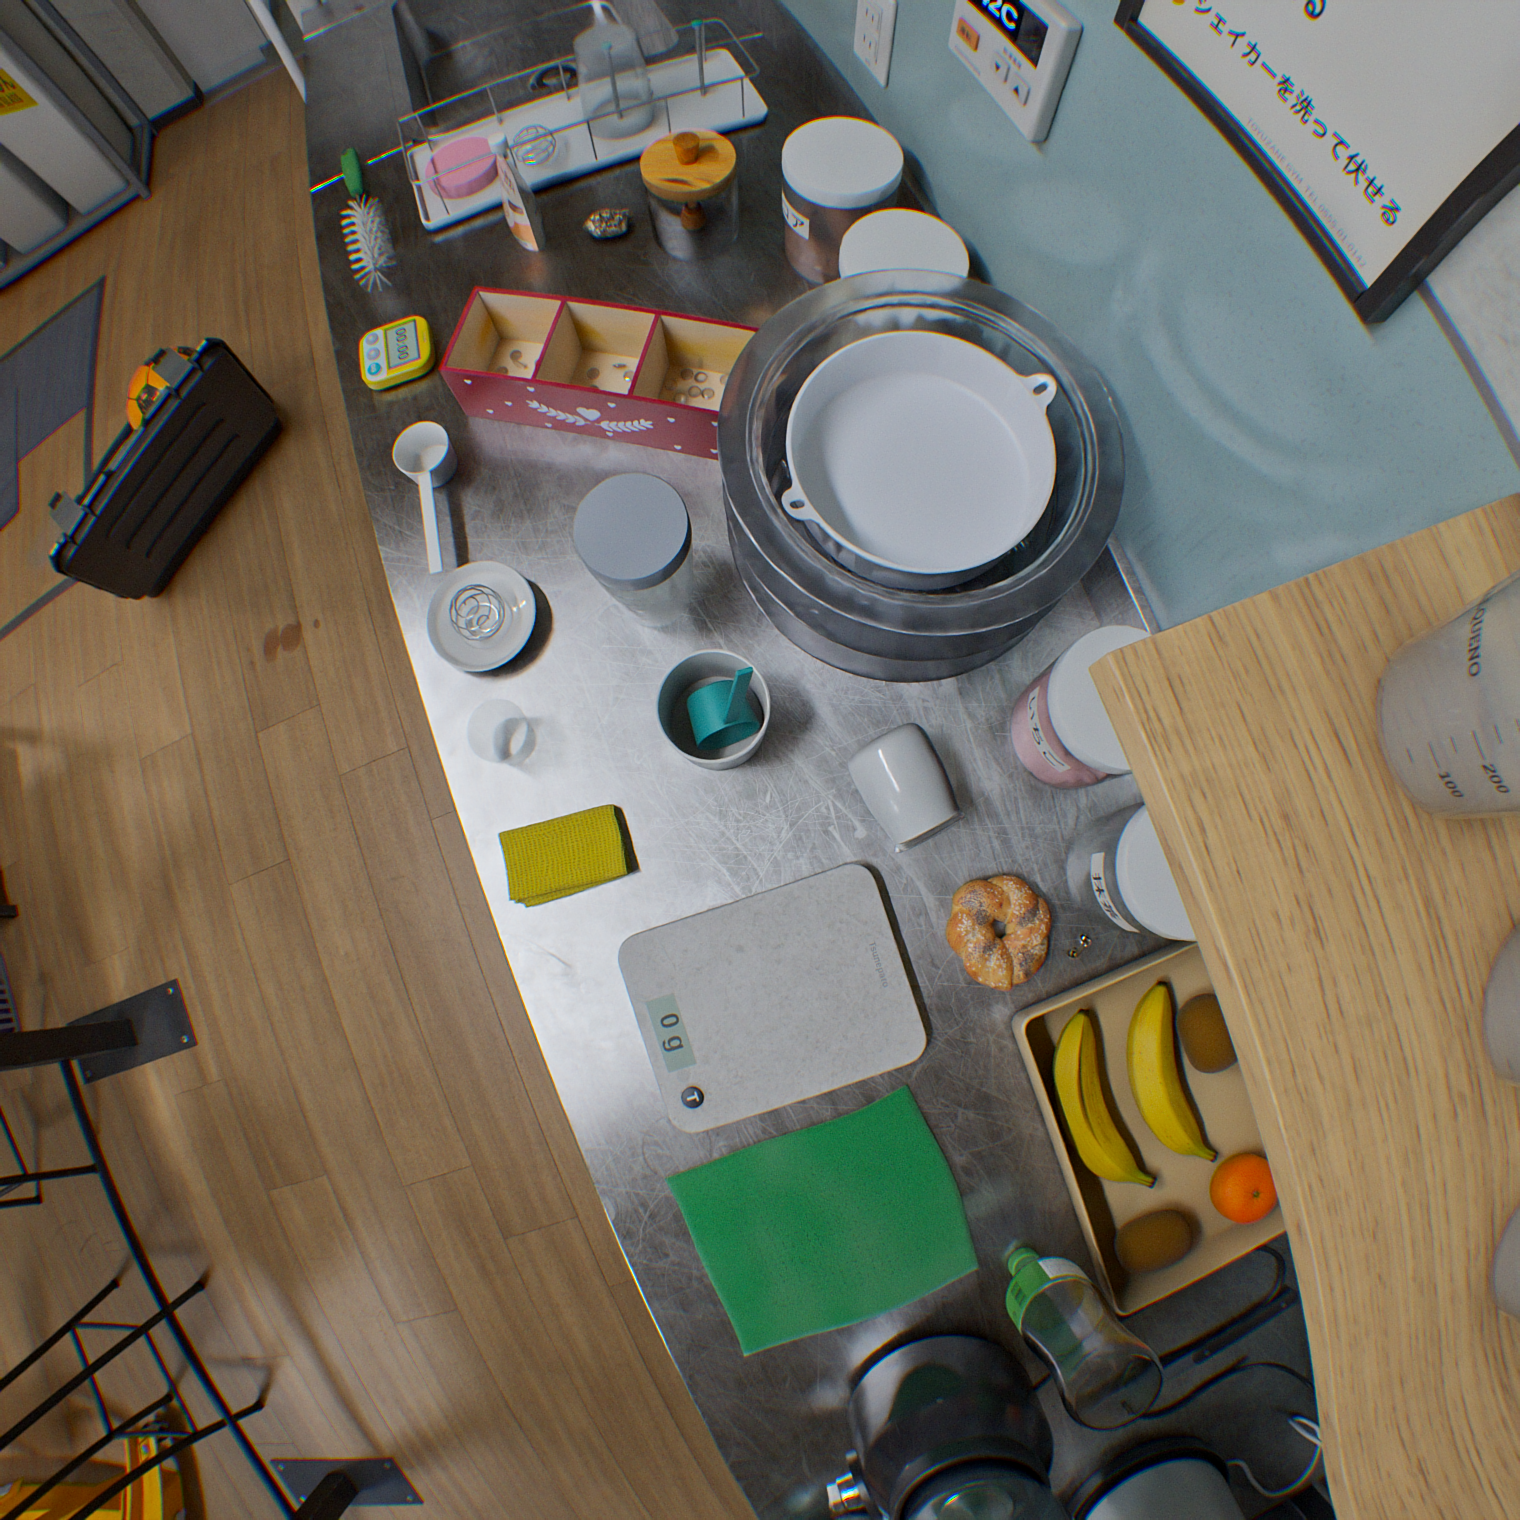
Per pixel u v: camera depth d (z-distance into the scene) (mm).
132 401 1453
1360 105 253
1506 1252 249
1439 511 357
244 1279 1479
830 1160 714
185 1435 1189
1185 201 433
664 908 745
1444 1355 243
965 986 736
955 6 495
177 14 1672
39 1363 1417
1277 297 404
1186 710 278
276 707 1634
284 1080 1539
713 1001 717
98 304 1788
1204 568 598
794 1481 674
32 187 1620
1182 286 481
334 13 919
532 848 739
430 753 1622
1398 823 273
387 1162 1521
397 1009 1560
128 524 1339
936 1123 721
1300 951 268
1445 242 253
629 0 990
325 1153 1521
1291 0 252
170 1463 1391
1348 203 302
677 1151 718
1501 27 200
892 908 745
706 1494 1429
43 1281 1448
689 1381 689
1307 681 280
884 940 724
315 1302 1477
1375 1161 257
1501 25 200
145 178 1803
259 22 1789
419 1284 1488
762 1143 716
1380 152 260
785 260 828
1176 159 417
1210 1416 676
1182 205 438
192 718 1632
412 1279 1489
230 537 1684
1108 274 551
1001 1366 640
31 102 1453
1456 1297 247
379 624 1656
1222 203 404
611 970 738
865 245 676
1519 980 265
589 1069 727
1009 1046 729
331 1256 1492
